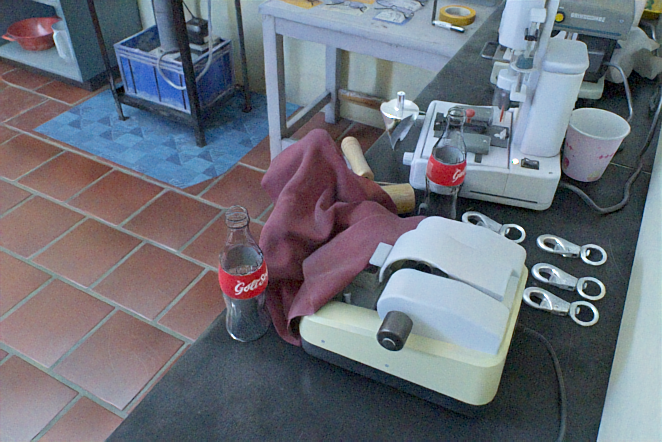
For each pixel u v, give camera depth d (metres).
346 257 0.642
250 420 0.582
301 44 2.506
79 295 1.778
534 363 0.640
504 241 0.594
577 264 0.760
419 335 0.551
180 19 2.065
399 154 0.951
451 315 0.517
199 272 1.860
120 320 1.705
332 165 0.674
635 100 1.105
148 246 1.949
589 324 0.676
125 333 1.669
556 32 1.350
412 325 0.534
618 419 0.507
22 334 1.661
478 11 1.859
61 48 2.746
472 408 0.561
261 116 2.608
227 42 2.403
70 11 2.507
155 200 2.138
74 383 1.541
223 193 2.177
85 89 2.774
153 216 2.069
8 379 1.546
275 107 2.093
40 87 2.794
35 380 1.545
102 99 2.704
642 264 0.684
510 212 0.841
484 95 1.111
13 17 2.941
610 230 0.814
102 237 1.980
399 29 1.737
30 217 2.055
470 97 1.104
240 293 0.597
